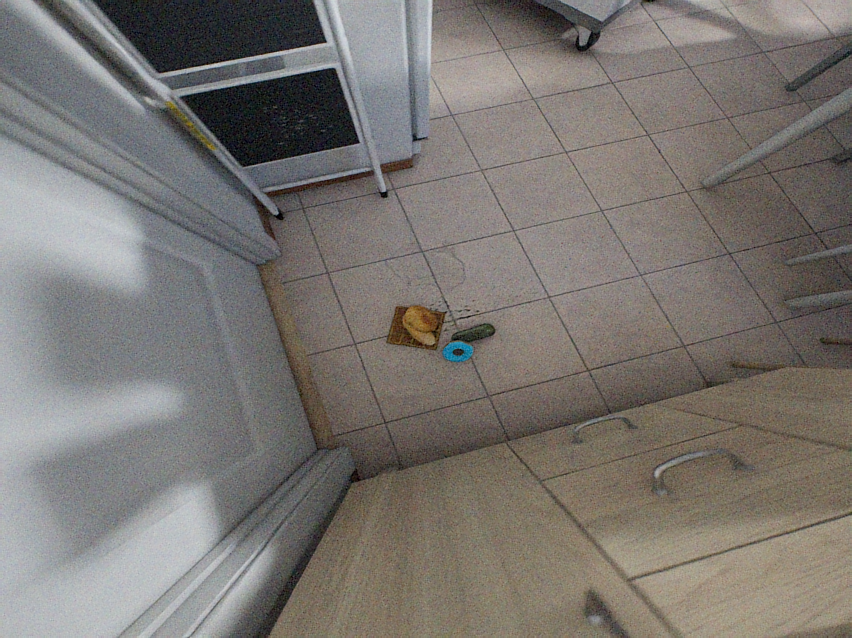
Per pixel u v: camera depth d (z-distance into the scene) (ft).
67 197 1.354
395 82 2.259
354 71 2.099
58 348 1.090
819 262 3.085
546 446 1.953
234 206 2.528
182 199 1.863
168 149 1.908
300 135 2.246
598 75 3.574
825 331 2.934
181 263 1.955
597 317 2.952
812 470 1.139
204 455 1.504
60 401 1.032
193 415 1.539
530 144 3.366
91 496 1.007
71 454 1.002
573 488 1.406
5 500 0.824
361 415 2.747
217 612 0.984
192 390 1.599
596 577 0.910
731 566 0.841
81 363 1.142
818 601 0.704
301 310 2.952
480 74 3.570
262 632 1.149
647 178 3.284
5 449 0.863
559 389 2.805
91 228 1.439
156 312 1.582
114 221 1.550
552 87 3.533
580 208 3.201
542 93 3.514
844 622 0.652
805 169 3.317
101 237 1.456
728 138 3.397
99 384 1.173
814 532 0.882
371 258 3.070
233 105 1.927
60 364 1.076
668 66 3.607
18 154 1.225
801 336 2.923
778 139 2.551
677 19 3.763
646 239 3.130
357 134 2.359
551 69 3.590
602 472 1.482
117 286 1.424
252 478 1.743
